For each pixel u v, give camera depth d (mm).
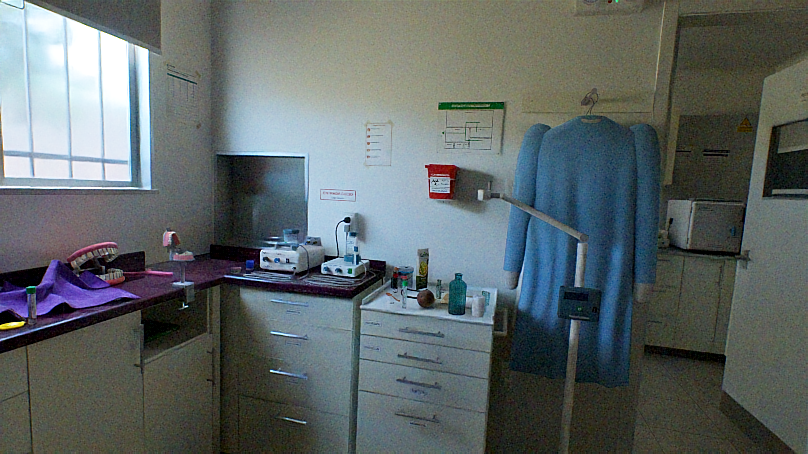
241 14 2129
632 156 1554
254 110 2160
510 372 1887
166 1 1900
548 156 1631
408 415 1514
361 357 1583
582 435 1872
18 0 1414
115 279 1517
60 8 1427
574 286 1510
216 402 1785
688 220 3294
